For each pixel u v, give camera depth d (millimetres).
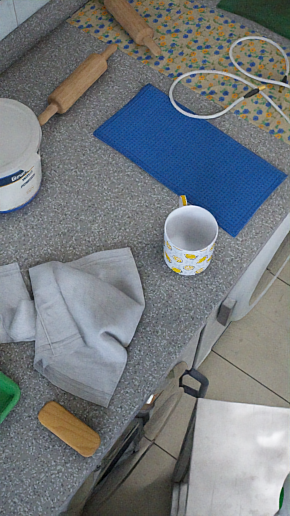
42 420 860
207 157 1113
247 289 1423
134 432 1169
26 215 1055
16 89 1187
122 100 1178
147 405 1184
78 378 923
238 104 1179
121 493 1704
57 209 1062
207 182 1088
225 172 1099
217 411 1008
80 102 1174
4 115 992
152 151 1117
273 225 1056
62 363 933
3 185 975
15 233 1038
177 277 1007
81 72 1154
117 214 1059
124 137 1130
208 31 1271
